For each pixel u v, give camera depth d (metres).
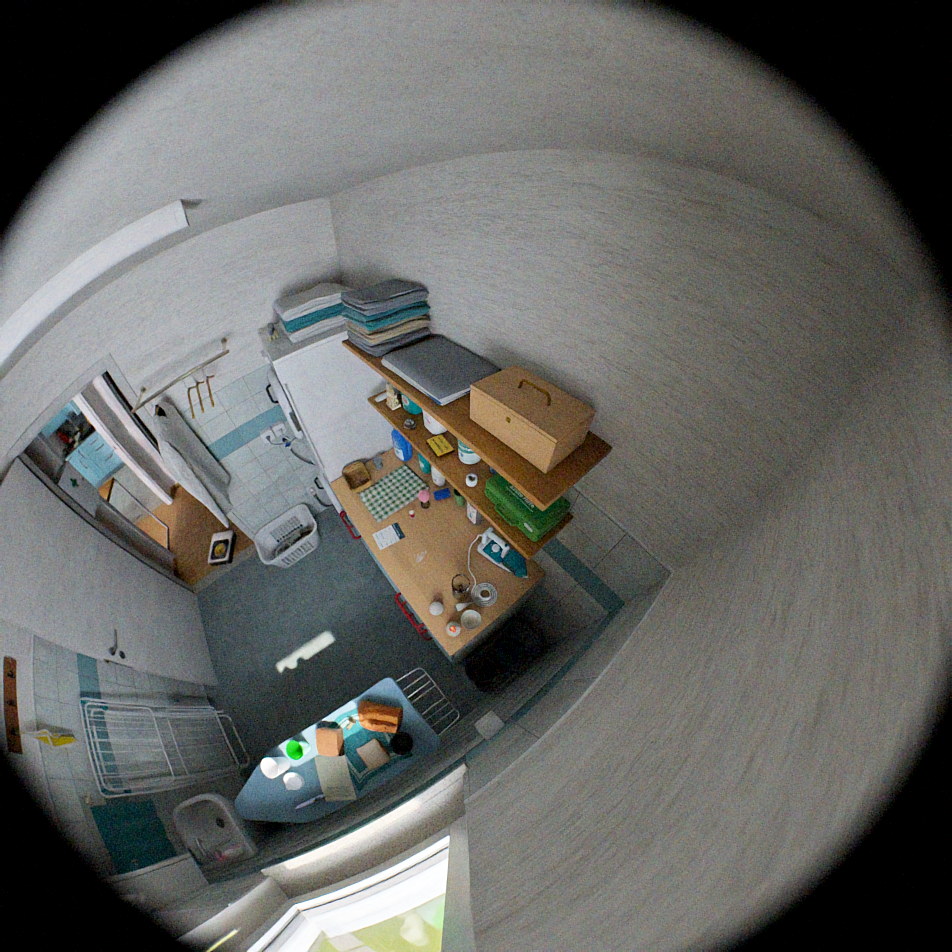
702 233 0.273
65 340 0.460
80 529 0.862
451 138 0.315
